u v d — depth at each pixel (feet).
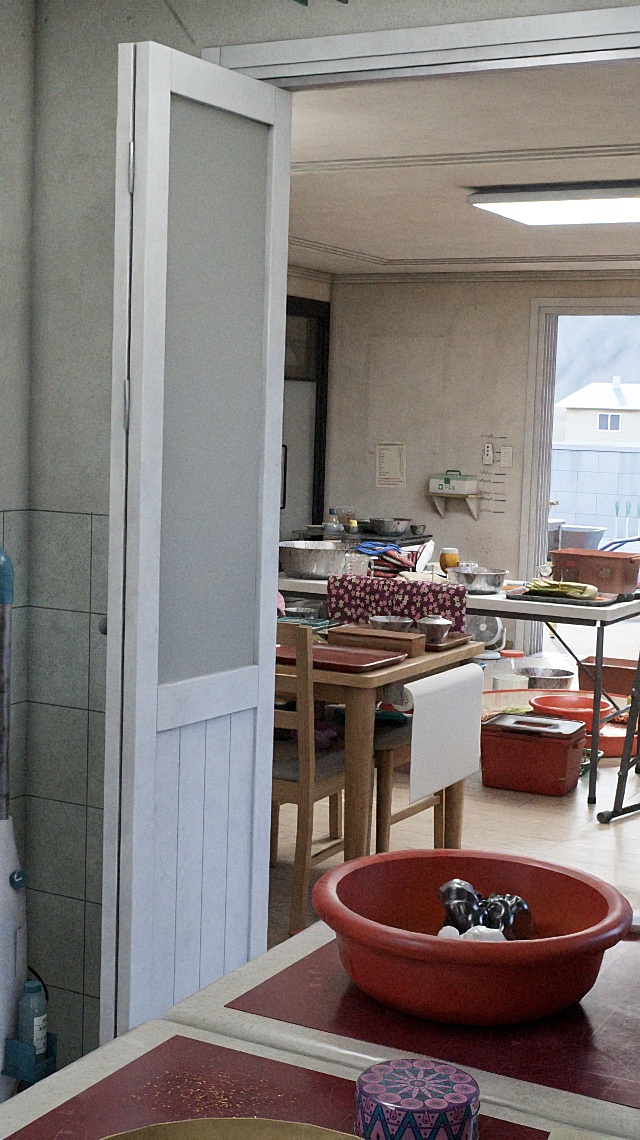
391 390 31.526
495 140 16.037
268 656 9.609
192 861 9.128
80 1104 3.366
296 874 13.547
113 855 8.655
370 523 30.972
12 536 10.264
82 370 10.095
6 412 10.112
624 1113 3.416
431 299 30.952
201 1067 3.576
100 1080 3.490
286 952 4.366
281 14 9.202
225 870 9.438
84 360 10.082
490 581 19.496
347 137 16.145
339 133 15.931
